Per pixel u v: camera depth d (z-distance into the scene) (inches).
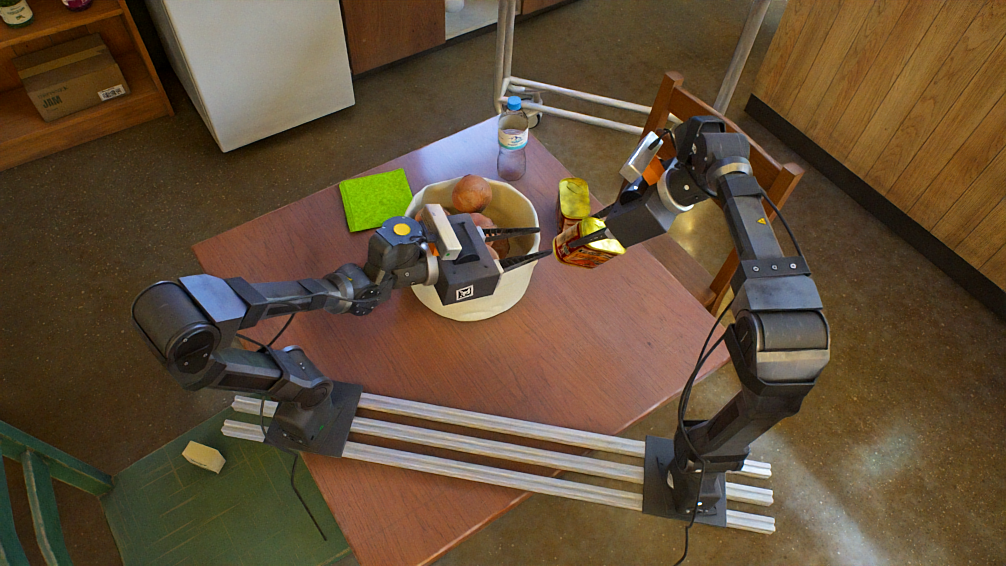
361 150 100.44
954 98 80.55
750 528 41.22
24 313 82.20
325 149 100.27
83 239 88.98
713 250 92.10
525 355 47.90
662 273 52.55
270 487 53.57
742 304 29.55
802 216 96.32
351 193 55.56
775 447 76.06
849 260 92.02
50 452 46.56
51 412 75.08
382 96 107.56
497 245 50.02
